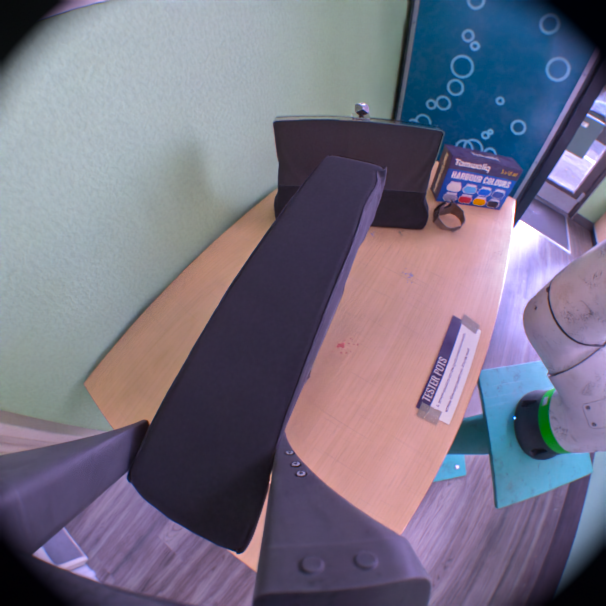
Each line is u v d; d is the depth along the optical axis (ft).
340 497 0.200
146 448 0.313
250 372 0.374
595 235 5.350
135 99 0.688
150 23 0.542
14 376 0.709
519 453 1.259
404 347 1.093
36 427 0.805
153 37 0.584
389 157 1.108
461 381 0.991
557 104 1.448
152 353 1.113
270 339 0.400
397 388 1.004
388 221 1.407
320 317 0.418
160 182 0.996
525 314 1.196
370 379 1.031
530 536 2.372
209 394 0.358
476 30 1.419
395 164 1.135
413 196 1.265
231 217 1.532
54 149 0.556
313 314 0.419
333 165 0.638
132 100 0.682
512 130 1.919
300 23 0.999
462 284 1.246
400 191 1.249
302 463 0.275
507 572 2.156
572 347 0.889
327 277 0.454
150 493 0.279
